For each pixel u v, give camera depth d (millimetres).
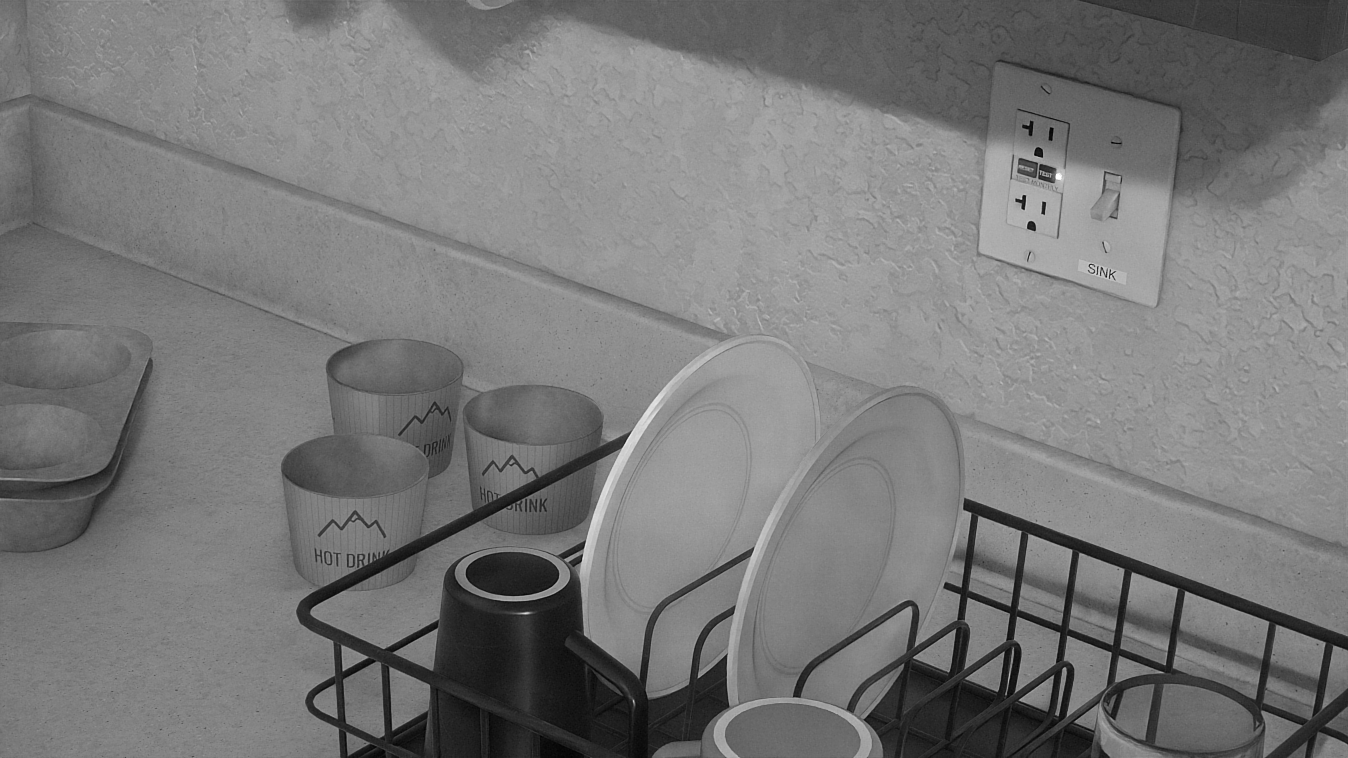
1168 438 1680
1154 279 1649
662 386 1878
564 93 1876
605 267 1899
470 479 1805
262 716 1594
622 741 1581
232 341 2027
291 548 1765
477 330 1963
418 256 1975
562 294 1907
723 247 1835
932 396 1488
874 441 1479
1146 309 1663
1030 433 1737
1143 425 1688
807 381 1572
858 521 1504
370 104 1983
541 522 1789
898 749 1433
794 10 1748
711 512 1568
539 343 1932
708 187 1828
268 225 2055
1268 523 1652
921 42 1701
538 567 1447
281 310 2071
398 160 1983
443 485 1847
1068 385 1710
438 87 1940
